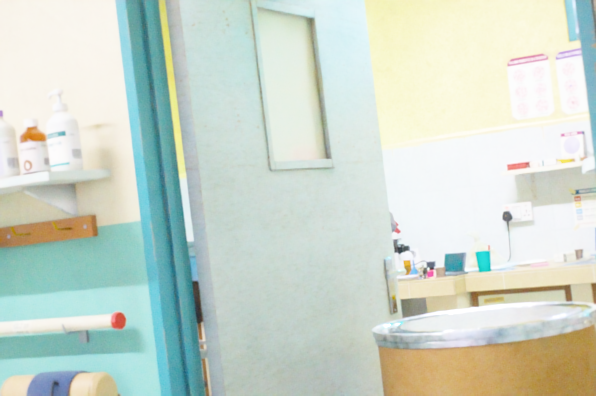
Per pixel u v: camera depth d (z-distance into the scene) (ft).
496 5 18.768
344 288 10.887
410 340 9.404
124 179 8.849
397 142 19.828
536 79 18.456
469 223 19.176
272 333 9.695
